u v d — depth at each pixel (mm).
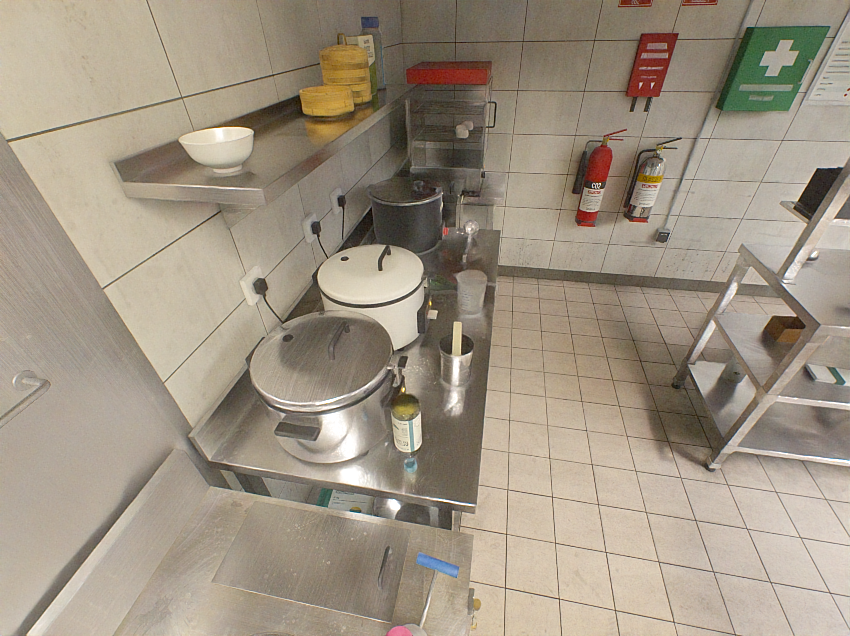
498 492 1784
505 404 2185
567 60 2286
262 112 1083
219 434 1014
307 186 1403
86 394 692
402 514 1514
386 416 970
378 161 2161
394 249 1306
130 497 802
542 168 2679
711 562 1541
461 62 2278
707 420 2074
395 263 1226
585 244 2957
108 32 668
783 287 1464
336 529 892
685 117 2351
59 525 669
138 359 789
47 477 642
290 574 821
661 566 1534
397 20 2246
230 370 1079
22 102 560
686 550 1577
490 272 1680
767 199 2542
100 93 665
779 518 1669
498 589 1483
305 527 897
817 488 1770
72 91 622
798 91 2181
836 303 1374
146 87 747
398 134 2502
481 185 2538
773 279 1521
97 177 674
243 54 1004
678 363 2412
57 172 613
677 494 1760
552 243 3000
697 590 1468
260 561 842
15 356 582
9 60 541
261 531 891
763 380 1574
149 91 754
